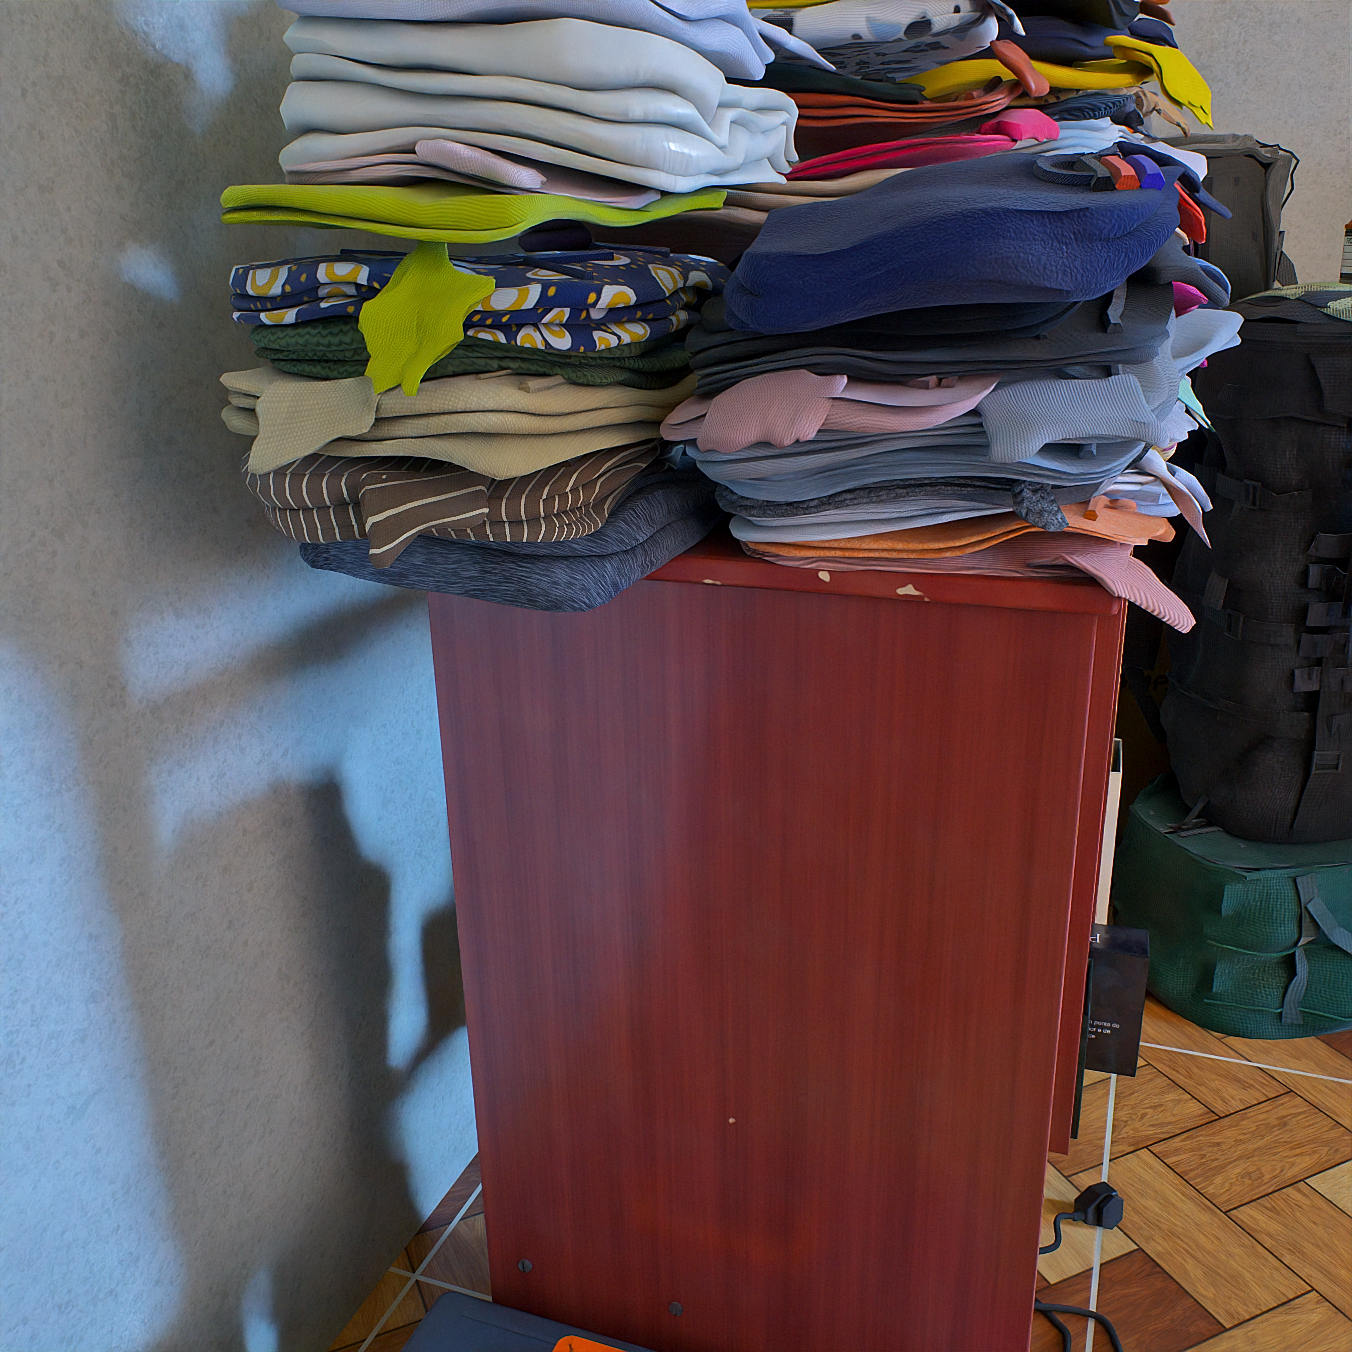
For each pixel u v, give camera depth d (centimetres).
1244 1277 115.6
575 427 56.9
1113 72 76.9
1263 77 176.5
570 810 73.7
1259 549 137.9
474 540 62.2
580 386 58.6
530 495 57.7
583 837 74.0
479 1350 81.4
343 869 105.5
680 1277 82.6
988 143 69.0
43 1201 78.7
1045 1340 109.7
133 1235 86.5
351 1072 109.6
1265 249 156.9
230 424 61.9
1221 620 145.1
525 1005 79.7
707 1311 82.7
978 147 69.0
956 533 58.7
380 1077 114.1
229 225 85.4
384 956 112.7
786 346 53.9
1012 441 48.8
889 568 61.0
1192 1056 145.8
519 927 77.9
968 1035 69.2
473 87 55.0
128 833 82.3
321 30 57.4
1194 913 148.2
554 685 71.3
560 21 53.4
